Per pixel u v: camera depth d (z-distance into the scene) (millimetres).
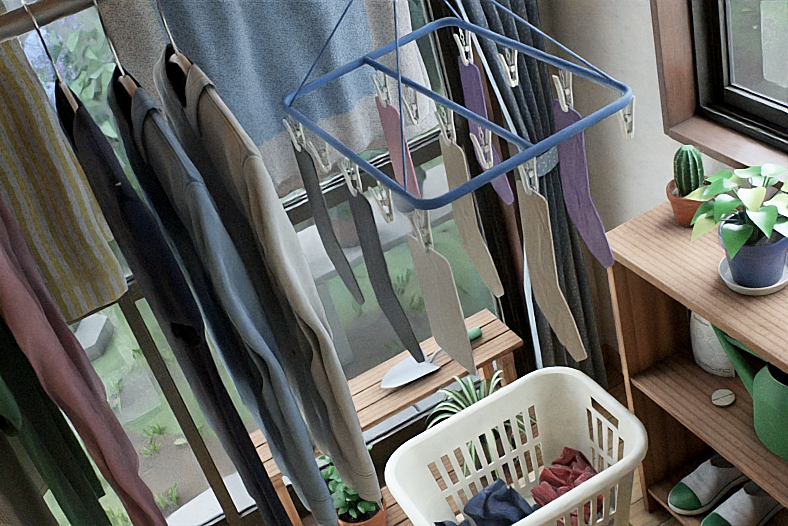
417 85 1569
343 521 2235
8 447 1491
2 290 1115
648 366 2184
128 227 1161
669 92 2026
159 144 1209
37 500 1526
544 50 2204
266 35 1762
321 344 1326
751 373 1972
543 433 2113
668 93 2026
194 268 1550
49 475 1259
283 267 1240
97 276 1789
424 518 1827
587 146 2429
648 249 1920
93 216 1747
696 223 1683
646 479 2353
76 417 1227
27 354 1149
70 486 1321
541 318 2579
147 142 1258
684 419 2037
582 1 2160
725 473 2275
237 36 1718
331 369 1347
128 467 1297
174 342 1472
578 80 2326
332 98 1852
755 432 1965
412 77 1909
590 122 1333
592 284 2728
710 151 1970
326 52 1800
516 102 2235
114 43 1640
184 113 1409
